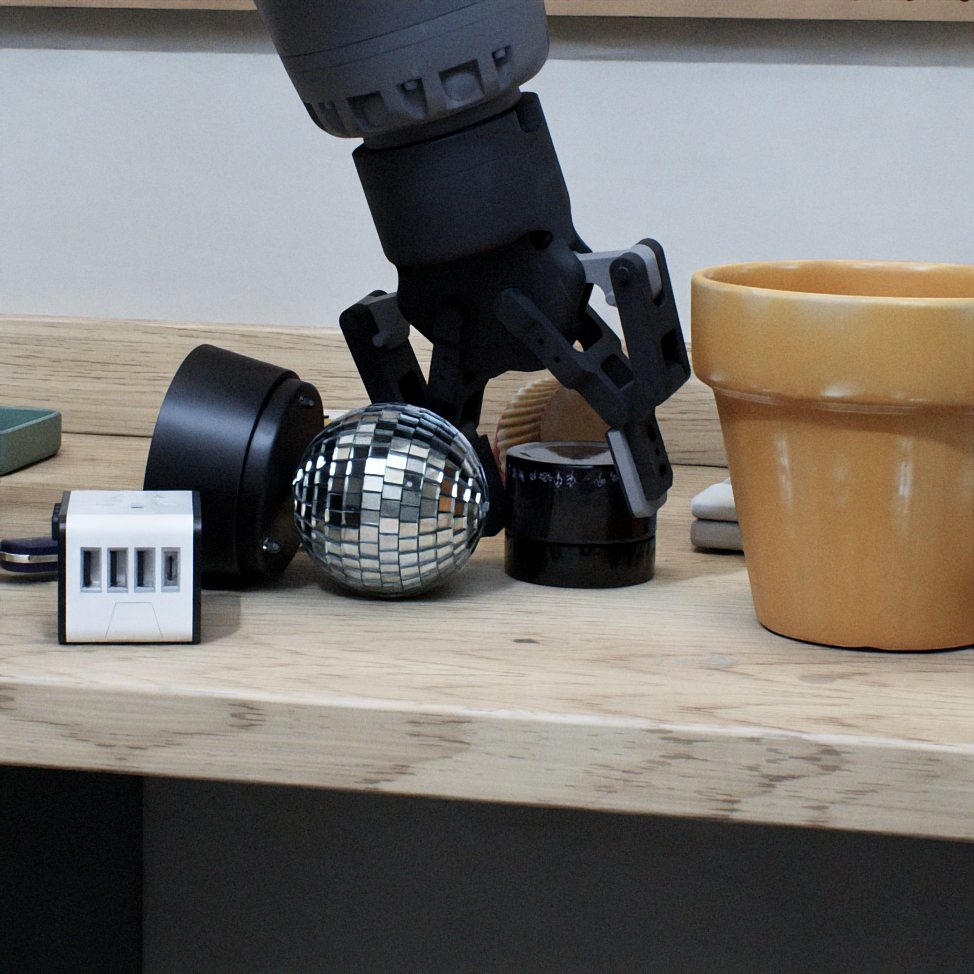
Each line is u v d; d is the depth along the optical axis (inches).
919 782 33.84
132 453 53.76
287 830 56.80
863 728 34.34
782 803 34.25
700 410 53.10
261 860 57.01
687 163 53.24
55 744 36.30
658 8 52.06
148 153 55.60
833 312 36.81
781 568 38.64
